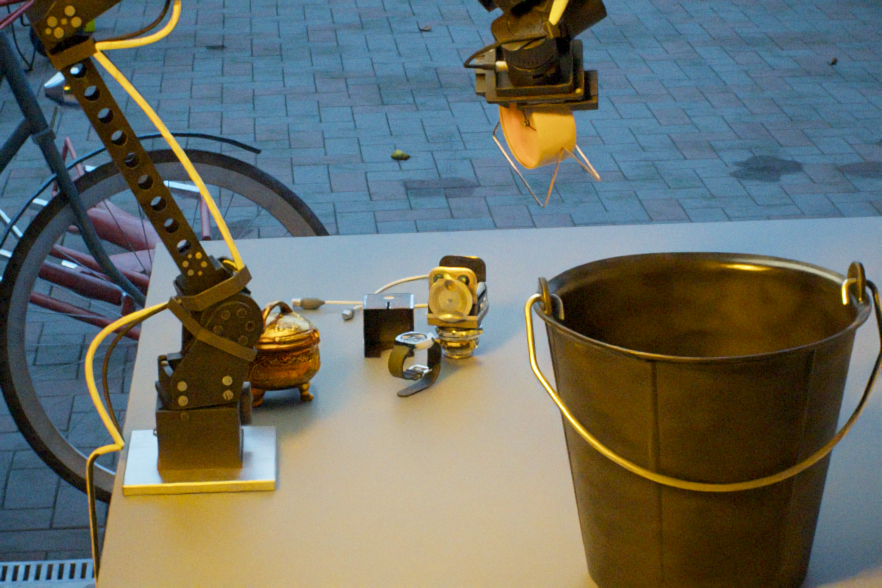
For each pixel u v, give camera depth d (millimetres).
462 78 8080
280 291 3077
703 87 7888
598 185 6730
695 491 2078
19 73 4328
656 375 2037
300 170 6951
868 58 8294
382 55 8463
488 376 2753
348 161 7039
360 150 7182
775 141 7179
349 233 6320
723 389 2032
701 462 2065
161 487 2425
